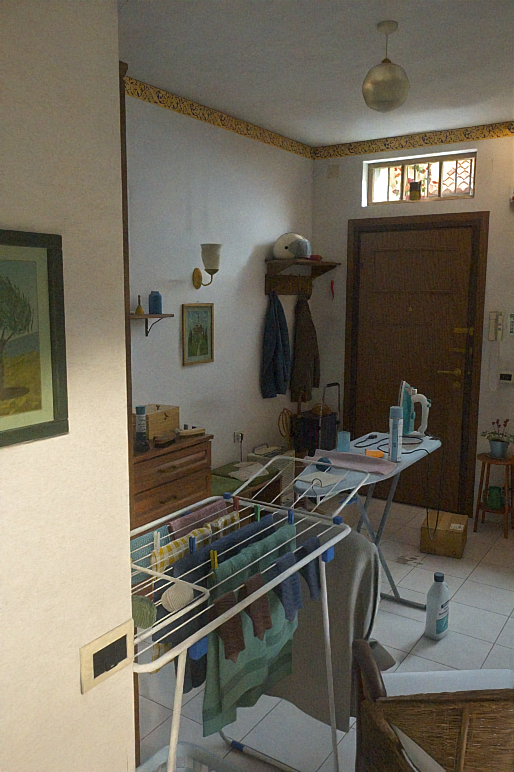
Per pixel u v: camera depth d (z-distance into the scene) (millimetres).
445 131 4470
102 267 1010
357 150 4844
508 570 3797
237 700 1823
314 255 4703
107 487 1059
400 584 3607
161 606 1656
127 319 1844
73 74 934
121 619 1113
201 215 3975
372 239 4847
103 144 991
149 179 3574
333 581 2197
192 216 3905
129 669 1141
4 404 879
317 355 5074
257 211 4477
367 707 1903
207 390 4174
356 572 2127
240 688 1748
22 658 945
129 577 1121
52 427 935
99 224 998
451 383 4638
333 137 4713
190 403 4040
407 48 2975
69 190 945
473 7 2542
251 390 4603
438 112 4038
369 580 2115
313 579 1830
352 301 4993
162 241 3703
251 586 1575
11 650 928
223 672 1681
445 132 4471
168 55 3081
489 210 4369
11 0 842
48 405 940
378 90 2672
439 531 3983
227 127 4117
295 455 4683
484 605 3372
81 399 997
